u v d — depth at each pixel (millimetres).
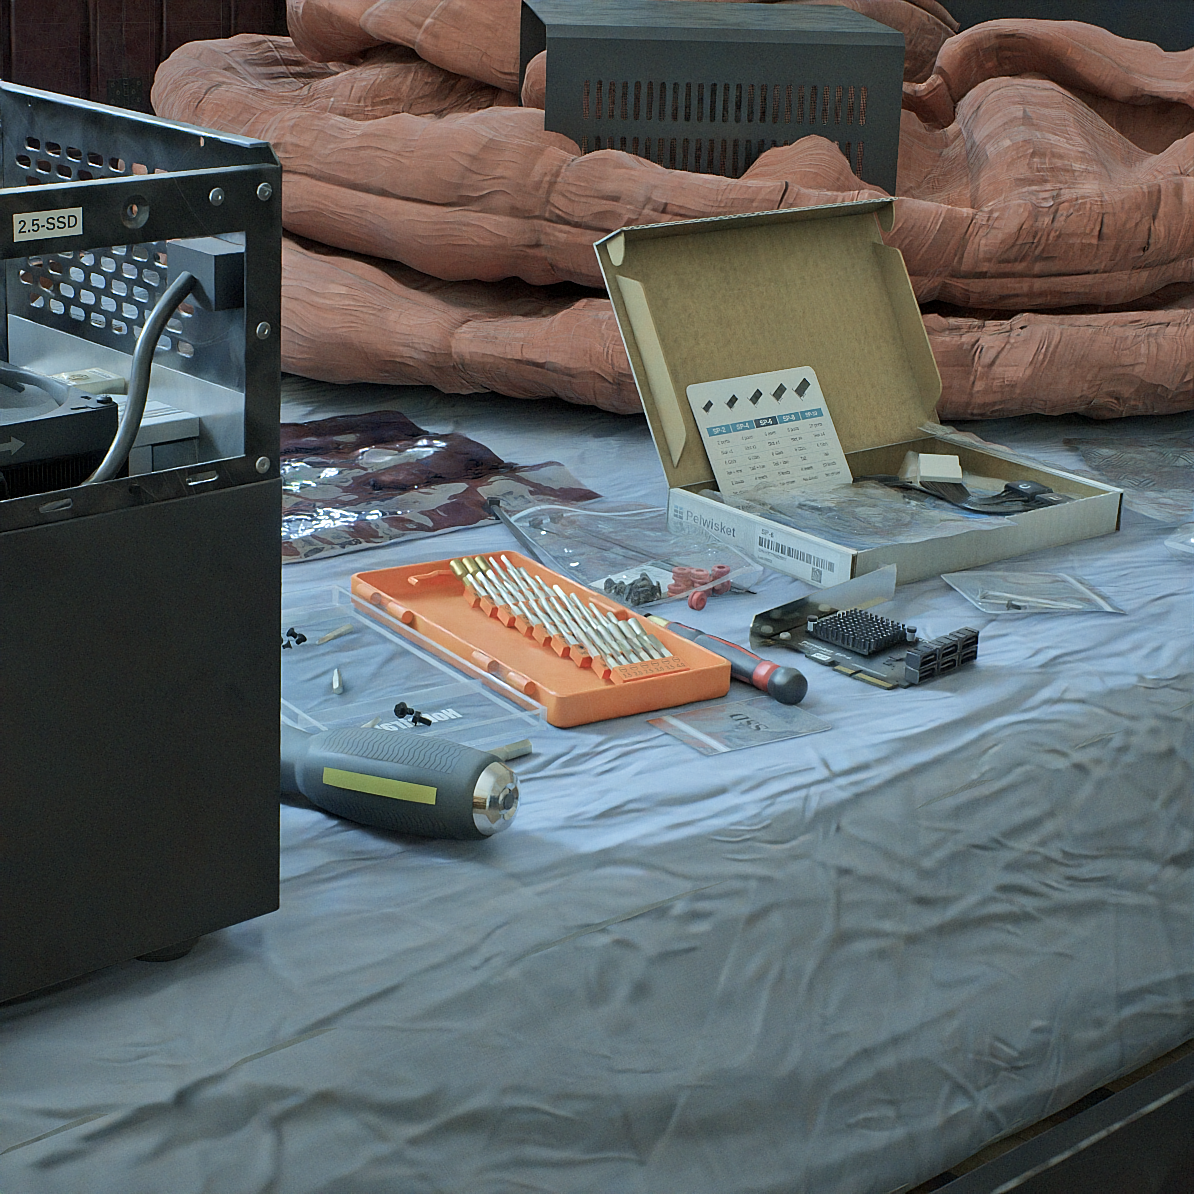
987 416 1715
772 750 1183
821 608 1346
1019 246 1723
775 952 1131
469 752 1052
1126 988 1354
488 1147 1034
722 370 1536
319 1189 972
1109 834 1300
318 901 1011
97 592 868
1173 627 1375
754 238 1579
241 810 937
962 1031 1253
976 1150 1301
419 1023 987
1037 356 1698
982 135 1879
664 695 1221
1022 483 1556
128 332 962
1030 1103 1318
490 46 2022
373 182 1712
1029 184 1804
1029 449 1710
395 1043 980
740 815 1124
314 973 967
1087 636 1355
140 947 921
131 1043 912
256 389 895
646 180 1682
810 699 1248
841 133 1823
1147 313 1735
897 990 1207
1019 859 1248
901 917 1193
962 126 1932
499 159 1689
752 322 1560
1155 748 1310
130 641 883
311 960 972
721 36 1796
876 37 1809
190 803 920
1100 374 1709
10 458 866
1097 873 1302
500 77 2029
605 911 1055
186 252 896
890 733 1210
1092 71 1985
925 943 1213
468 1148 1025
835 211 1608
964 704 1251
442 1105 1007
